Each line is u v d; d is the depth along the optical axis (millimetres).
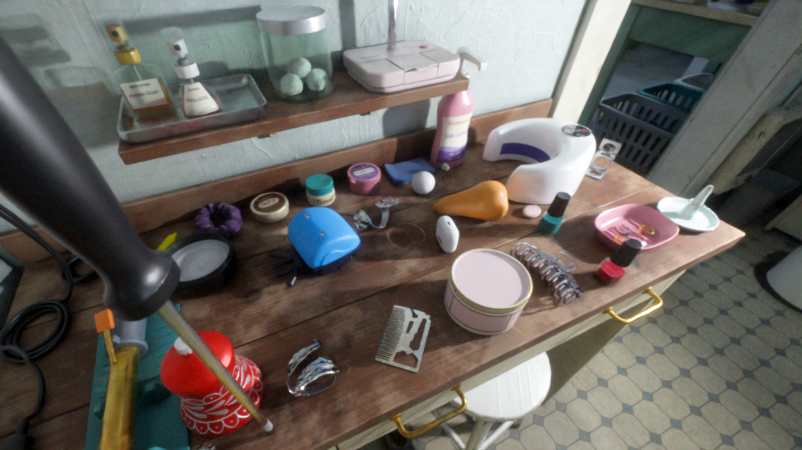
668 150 1557
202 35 443
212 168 566
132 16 403
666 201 589
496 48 641
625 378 1228
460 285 410
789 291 1412
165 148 390
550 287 466
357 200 626
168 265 164
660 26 1562
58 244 528
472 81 669
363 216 557
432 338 425
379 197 631
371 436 480
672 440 1086
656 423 1122
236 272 509
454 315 433
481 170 686
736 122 1315
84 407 376
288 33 393
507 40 640
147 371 399
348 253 484
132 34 414
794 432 1094
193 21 429
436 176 674
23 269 547
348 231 477
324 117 447
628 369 1251
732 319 1387
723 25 1376
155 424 358
